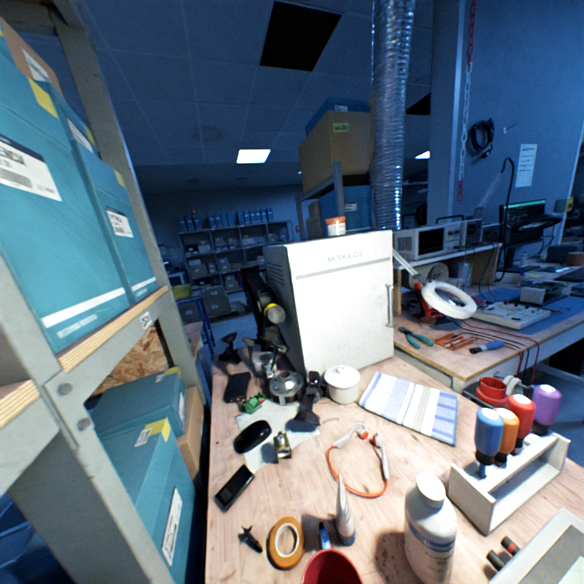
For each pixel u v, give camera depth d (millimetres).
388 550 340
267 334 646
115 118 540
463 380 617
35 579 261
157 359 720
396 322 1013
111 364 284
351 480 442
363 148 1390
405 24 981
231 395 724
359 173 1367
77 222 301
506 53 1319
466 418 539
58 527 209
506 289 1218
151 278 554
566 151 1749
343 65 2137
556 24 1411
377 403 608
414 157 5569
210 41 1694
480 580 300
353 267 669
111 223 402
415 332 897
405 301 1266
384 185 1249
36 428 169
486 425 311
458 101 1269
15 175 219
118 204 457
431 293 704
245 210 5768
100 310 305
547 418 374
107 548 231
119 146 548
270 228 6555
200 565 454
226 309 3940
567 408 1333
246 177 5167
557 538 242
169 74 1945
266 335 647
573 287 1061
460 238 1148
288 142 3652
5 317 165
